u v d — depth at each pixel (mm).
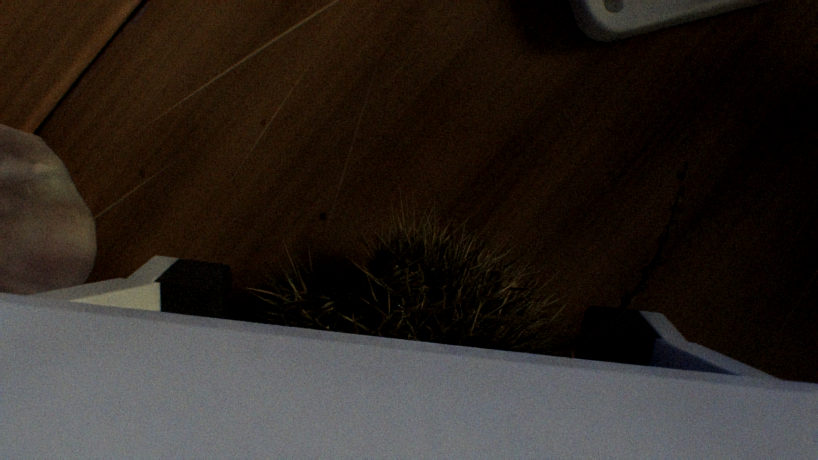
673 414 70
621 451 63
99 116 149
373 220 152
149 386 64
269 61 149
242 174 151
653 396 74
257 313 153
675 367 112
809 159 152
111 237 151
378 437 61
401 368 74
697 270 153
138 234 151
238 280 152
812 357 155
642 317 126
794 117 151
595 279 153
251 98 150
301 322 125
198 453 55
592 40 150
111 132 150
